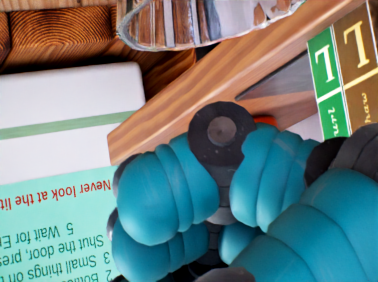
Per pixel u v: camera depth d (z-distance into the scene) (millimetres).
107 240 722
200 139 126
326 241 92
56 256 697
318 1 343
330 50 356
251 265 95
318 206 98
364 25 332
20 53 698
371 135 104
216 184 126
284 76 421
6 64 720
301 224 96
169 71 814
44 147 709
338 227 93
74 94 732
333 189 98
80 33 712
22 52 697
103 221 723
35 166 702
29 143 703
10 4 696
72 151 721
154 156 126
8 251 678
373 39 328
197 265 147
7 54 705
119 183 126
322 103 364
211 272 96
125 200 124
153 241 125
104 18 726
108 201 729
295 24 360
